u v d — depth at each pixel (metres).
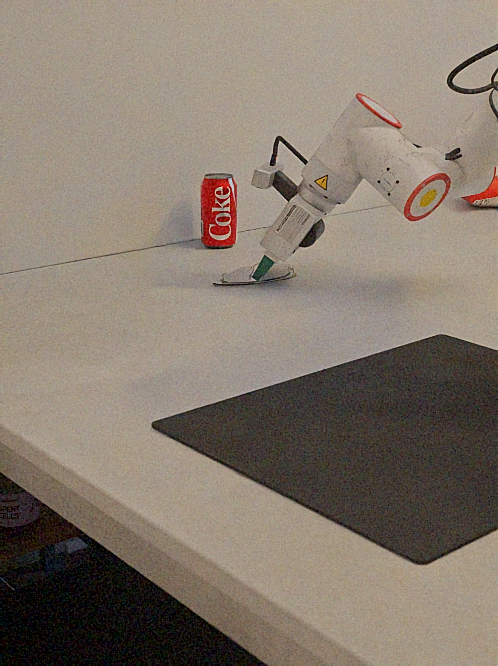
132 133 1.754
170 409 1.134
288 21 1.902
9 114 1.611
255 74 1.885
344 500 0.925
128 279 1.635
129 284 1.608
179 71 1.783
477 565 0.830
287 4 1.892
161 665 1.558
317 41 1.956
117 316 1.453
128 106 1.737
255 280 1.628
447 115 2.226
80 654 1.585
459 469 0.984
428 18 2.122
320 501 0.924
